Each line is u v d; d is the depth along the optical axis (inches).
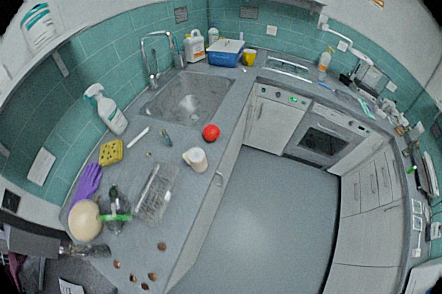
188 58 35.24
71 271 26.82
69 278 23.94
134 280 10.88
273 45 41.46
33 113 7.47
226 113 24.73
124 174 18.59
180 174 18.81
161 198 15.77
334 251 37.92
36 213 8.46
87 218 11.07
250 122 48.06
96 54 14.44
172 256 13.35
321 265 36.32
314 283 32.67
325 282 31.67
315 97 30.06
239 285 35.41
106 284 29.45
